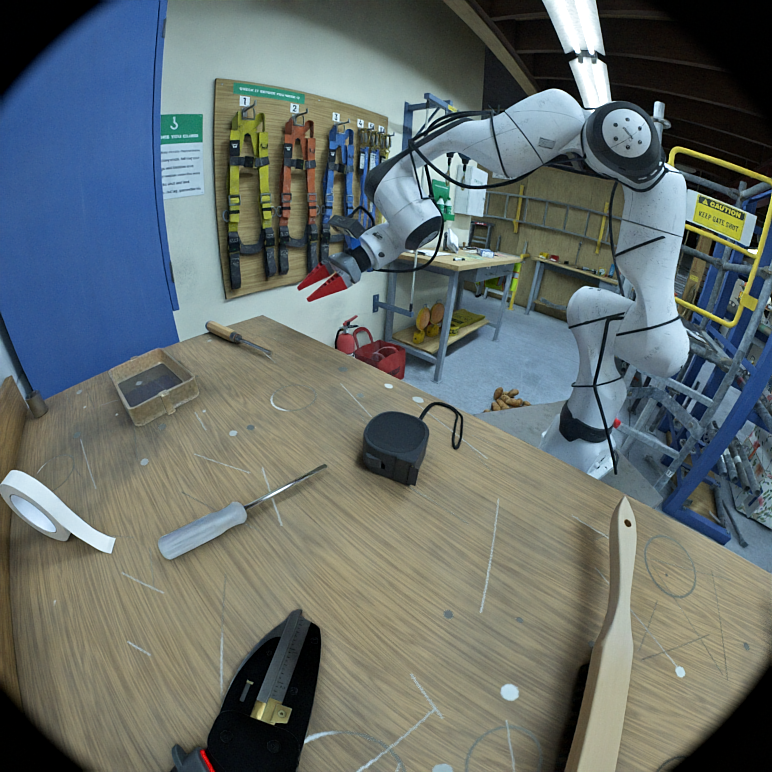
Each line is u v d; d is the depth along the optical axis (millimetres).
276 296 1584
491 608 208
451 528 279
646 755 71
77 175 323
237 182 1062
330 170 1366
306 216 1468
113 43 211
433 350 2293
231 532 257
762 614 117
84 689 97
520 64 1165
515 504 302
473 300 4366
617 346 429
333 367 535
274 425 396
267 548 249
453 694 150
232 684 138
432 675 163
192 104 769
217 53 684
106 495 262
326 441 377
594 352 471
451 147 403
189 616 181
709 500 1180
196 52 625
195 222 1074
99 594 170
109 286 488
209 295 1286
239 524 266
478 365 2563
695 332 1063
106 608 162
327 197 1435
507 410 782
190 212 1034
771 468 878
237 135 938
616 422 538
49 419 349
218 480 309
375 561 247
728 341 1020
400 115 1559
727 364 849
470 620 200
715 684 90
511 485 326
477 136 360
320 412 425
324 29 887
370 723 132
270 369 520
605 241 3033
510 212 3838
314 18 813
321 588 222
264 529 265
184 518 261
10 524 183
